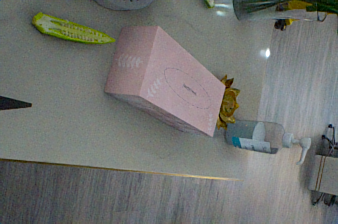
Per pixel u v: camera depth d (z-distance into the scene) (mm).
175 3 586
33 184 1228
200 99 580
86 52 454
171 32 590
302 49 3425
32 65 396
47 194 1283
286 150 3542
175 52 504
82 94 460
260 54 903
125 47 485
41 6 393
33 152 415
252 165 2864
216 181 2381
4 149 385
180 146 670
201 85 576
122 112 526
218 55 730
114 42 490
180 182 2011
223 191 2497
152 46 462
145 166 592
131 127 548
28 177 1208
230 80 748
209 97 603
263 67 933
